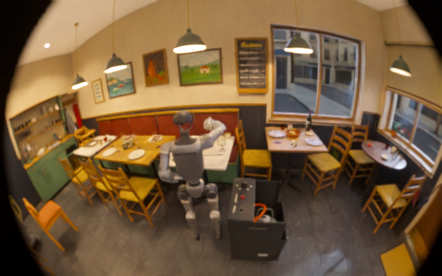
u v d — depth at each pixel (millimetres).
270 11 1510
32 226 808
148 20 1712
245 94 2091
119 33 1817
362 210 1436
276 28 1693
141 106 2402
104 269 907
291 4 1403
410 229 780
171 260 1197
